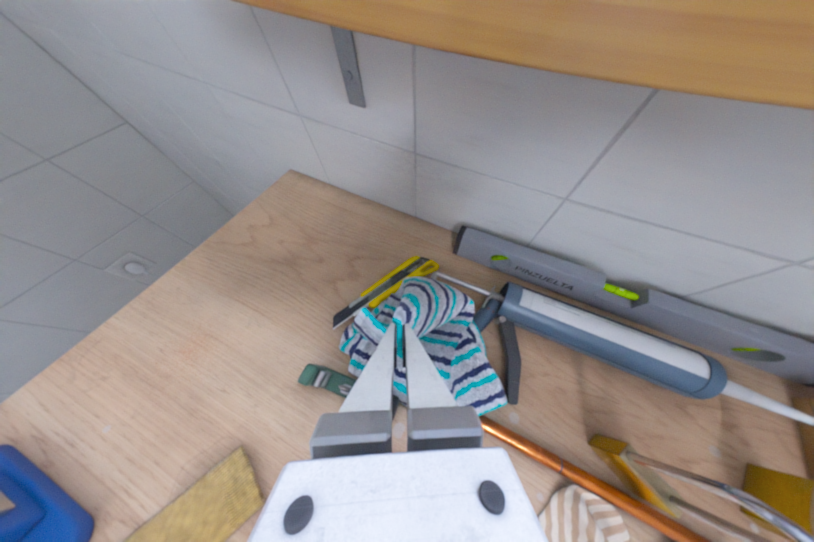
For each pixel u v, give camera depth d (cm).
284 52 27.1
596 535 20.4
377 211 41.1
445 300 23.0
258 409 26.8
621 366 25.8
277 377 28.3
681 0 6.2
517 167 25.2
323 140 35.9
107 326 31.6
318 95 29.6
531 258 30.1
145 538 21.7
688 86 7.2
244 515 22.2
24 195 58.9
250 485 23.1
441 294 23.0
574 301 32.7
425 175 32.1
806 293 23.3
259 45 27.9
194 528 21.9
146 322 31.8
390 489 5.6
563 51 7.7
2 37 50.7
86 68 52.5
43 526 21.9
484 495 5.4
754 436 25.5
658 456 24.6
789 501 21.1
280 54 27.5
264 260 36.3
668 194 21.2
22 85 53.9
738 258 23.2
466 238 31.8
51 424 26.6
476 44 8.5
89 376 28.8
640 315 29.5
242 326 31.3
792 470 24.3
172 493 23.6
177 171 80.2
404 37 9.3
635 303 28.8
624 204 23.5
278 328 31.1
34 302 66.7
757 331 25.5
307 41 24.8
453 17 8.2
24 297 65.0
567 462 23.4
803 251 20.7
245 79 33.2
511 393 25.6
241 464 23.9
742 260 23.2
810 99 6.6
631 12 6.6
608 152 20.5
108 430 26.2
